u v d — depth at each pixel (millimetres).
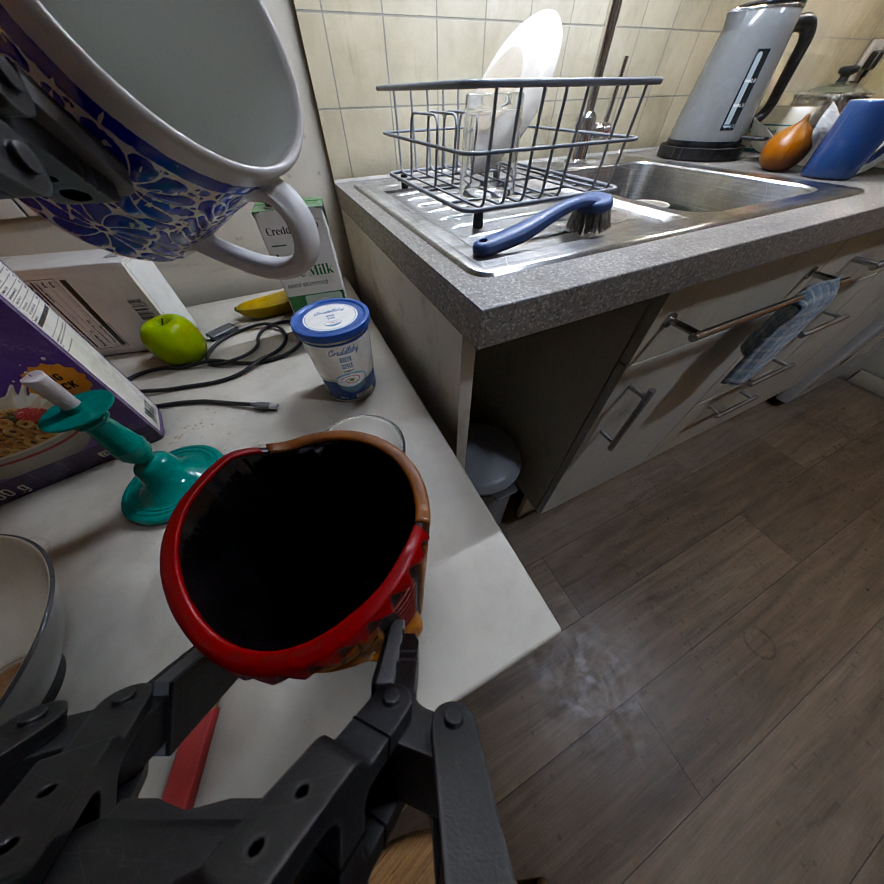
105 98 76
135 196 106
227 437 373
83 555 279
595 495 1120
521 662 796
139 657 227
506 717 726
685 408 791
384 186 553
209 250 149
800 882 569
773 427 1327
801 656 794
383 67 511
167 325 432
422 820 626
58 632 187
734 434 1304
